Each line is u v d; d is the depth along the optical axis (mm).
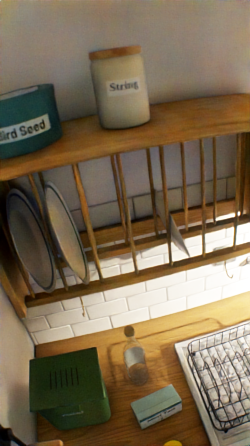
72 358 887
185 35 710
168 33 701
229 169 944
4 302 978
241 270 1184
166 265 808
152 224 957
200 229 916
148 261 1061
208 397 816
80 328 1171
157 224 886
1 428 522
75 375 836
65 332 1167
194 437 807
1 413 693
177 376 995
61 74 708
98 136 599
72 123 723
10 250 748
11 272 715
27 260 720
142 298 1149
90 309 1127
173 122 616
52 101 586
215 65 765
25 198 823
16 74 683
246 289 1253
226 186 971
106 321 1178
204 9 678
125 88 568
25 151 575
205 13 684
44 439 848
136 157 866
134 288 1114
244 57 764
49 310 1091
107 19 657
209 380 951
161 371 1021
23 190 847
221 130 580
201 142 641
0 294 959
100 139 581
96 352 897
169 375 1003
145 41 703
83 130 654
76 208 911
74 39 669
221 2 673
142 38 697
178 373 1004
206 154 902
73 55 689
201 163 668
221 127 577
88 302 1106
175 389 955
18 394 853
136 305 1162
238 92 817
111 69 547
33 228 849
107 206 922
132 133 585
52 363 878
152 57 728
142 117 614
